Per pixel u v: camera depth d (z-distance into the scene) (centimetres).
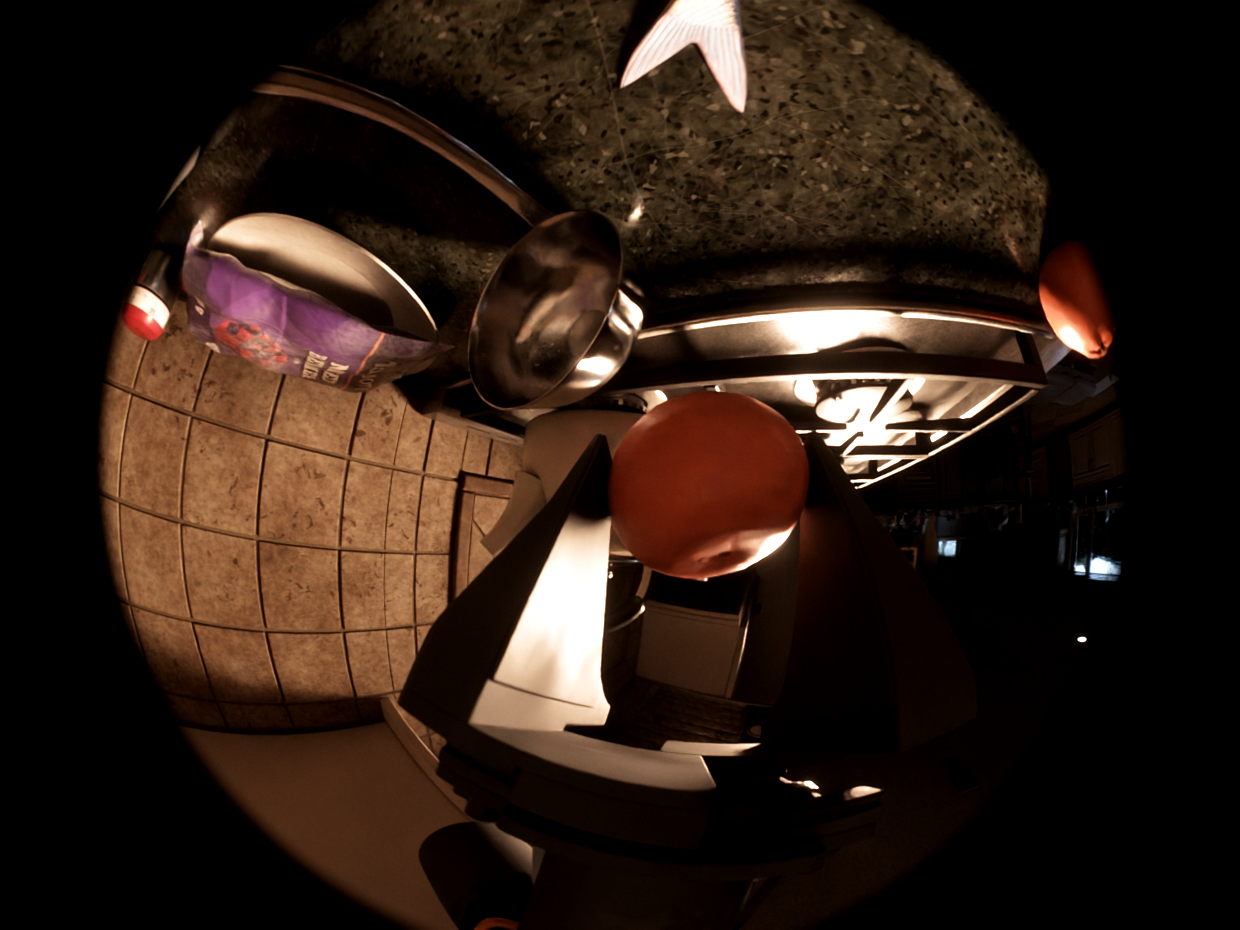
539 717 5.2
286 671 12.2
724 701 68.5
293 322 8.4
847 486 5.4
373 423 26.7
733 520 5.8
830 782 57.8
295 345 9.7
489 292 12.1
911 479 189.0
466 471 38.6
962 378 8.7
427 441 33.4
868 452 27.6
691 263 12.2
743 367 15.7
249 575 12.0
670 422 6.7
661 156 6.8
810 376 14.0
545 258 11.9
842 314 11.9
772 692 127.0
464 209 9.0
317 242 7.1
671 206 9.1
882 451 26.6
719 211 8.8
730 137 5.4
